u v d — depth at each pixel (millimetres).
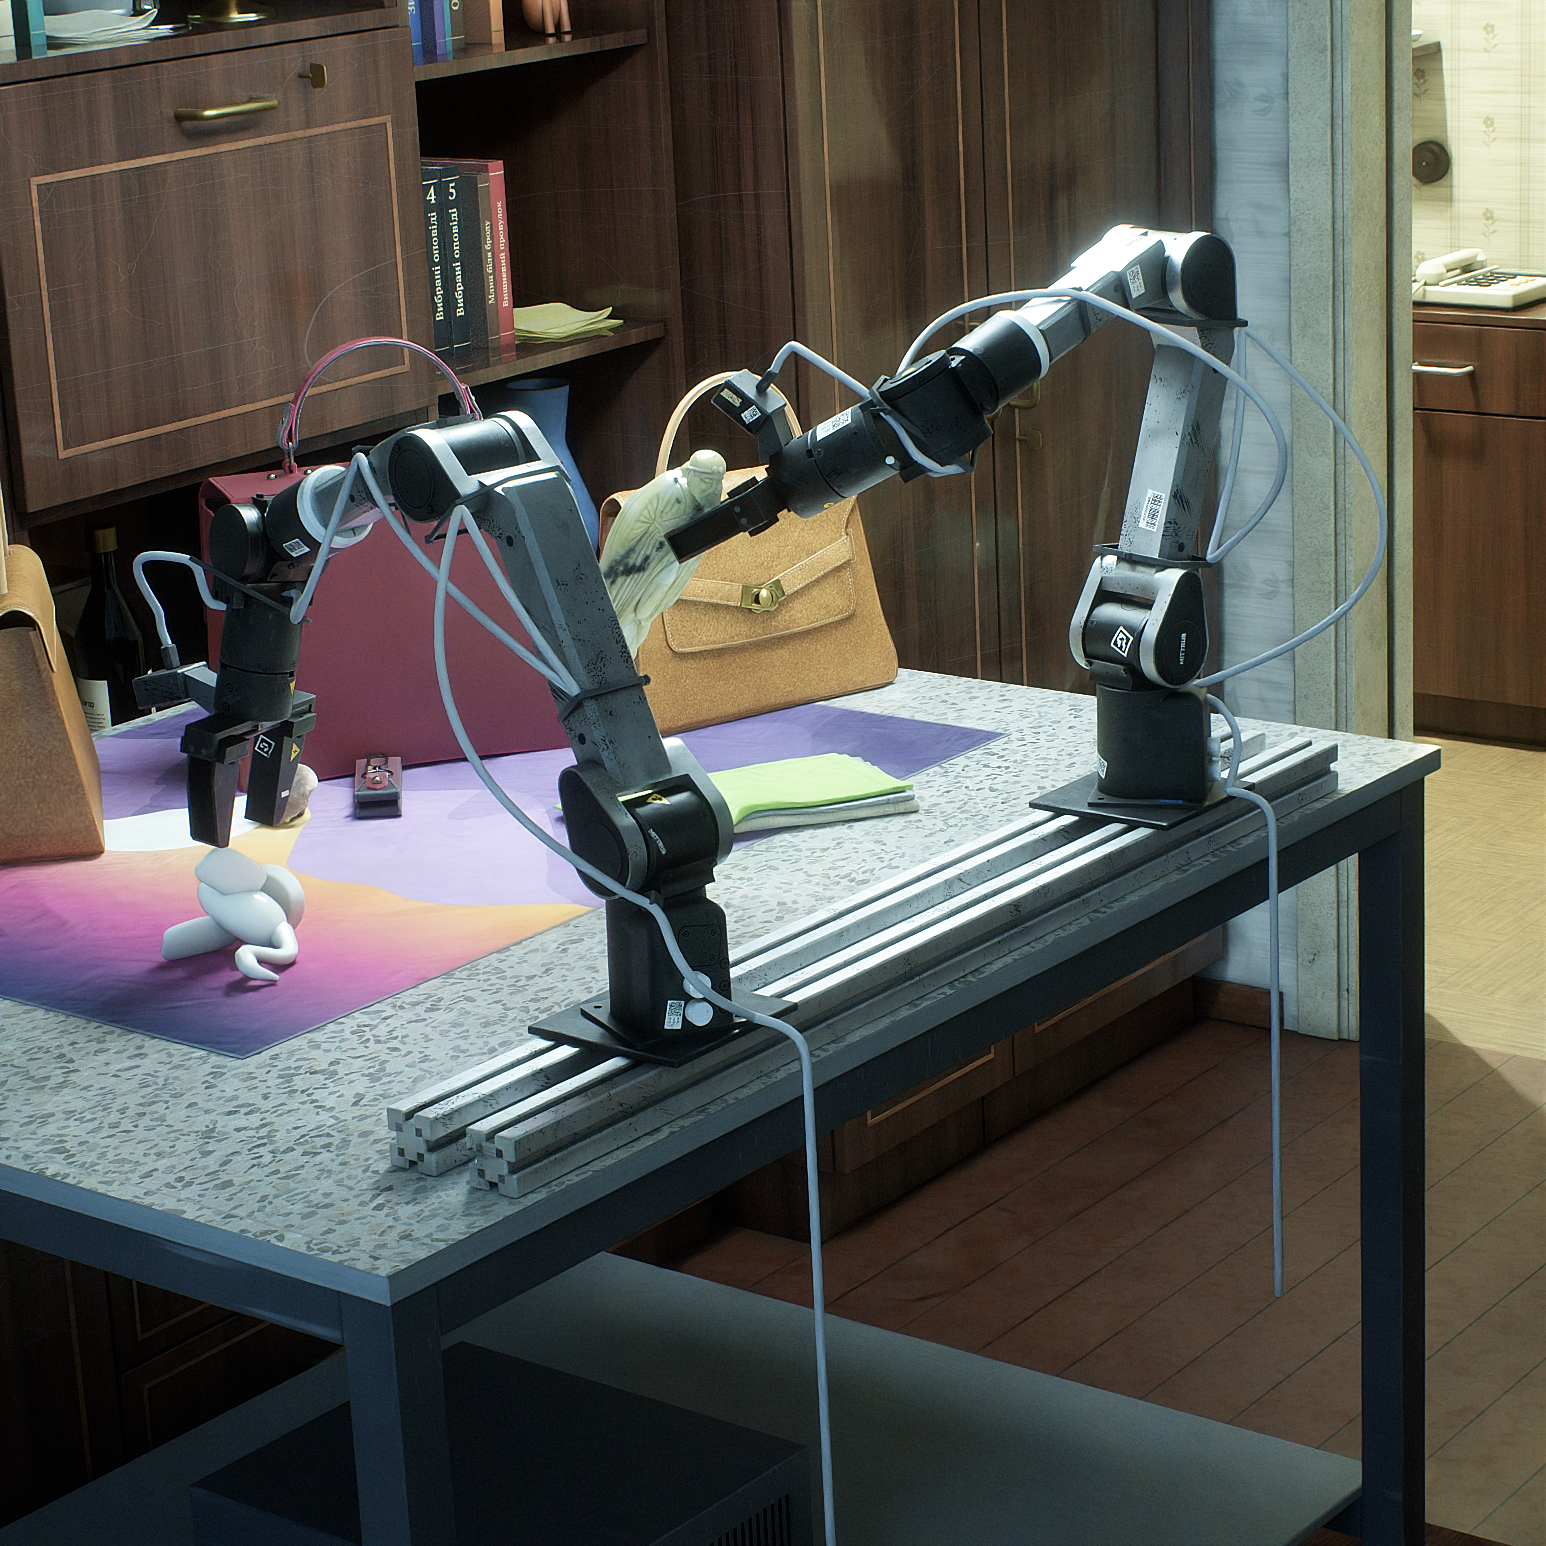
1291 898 5128
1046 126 4546
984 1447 3493
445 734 3290
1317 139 4800
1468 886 5745
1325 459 4911
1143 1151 4785
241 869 2791
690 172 4246
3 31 3519
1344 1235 4500
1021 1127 4885
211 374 3650
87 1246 2421
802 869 2958
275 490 3201
